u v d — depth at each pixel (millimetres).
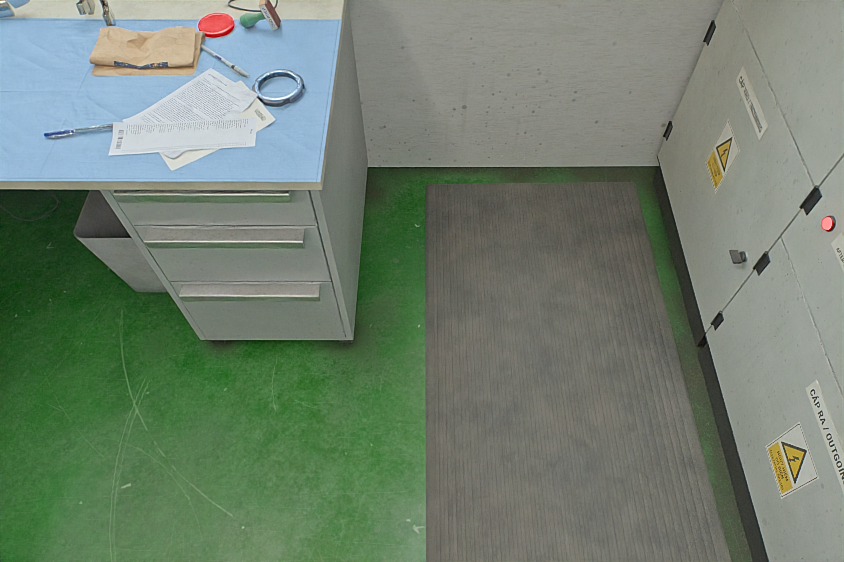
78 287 1872
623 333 1753
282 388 1682
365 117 1944
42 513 1514
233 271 1414
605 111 1914
